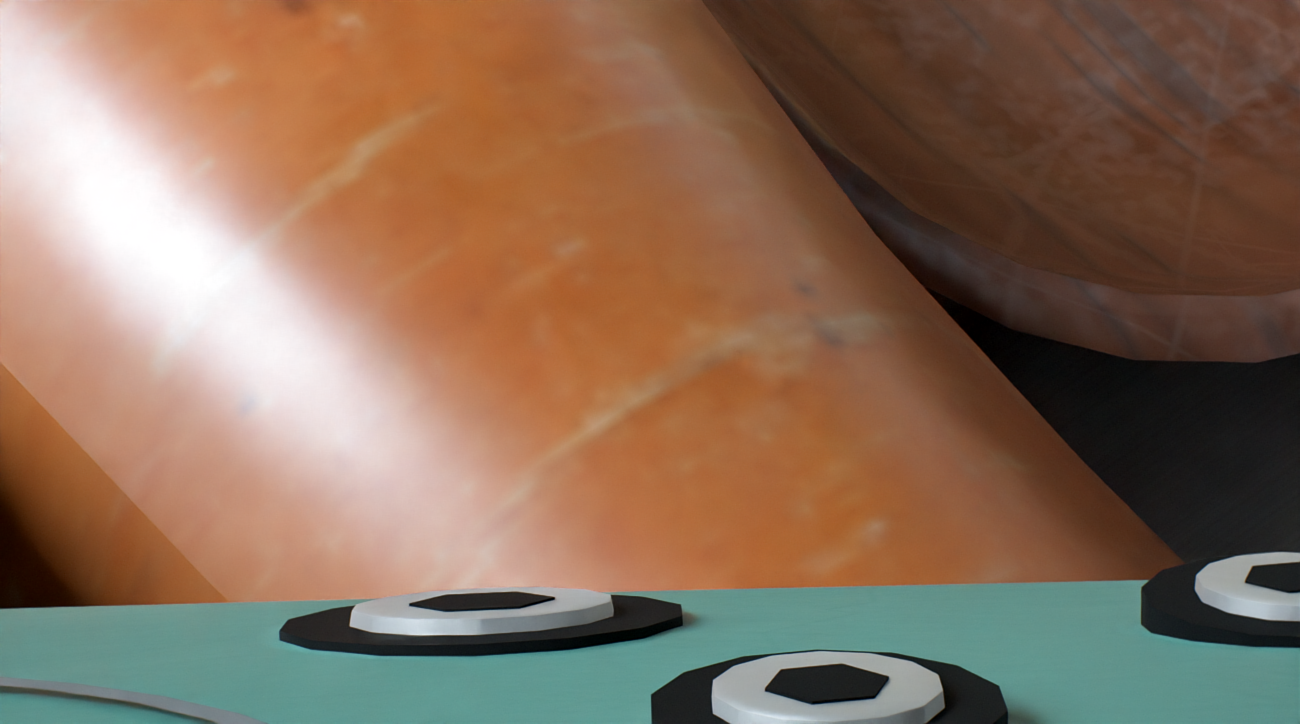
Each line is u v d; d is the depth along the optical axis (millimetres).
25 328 141
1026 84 215
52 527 140
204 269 137
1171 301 184
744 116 148
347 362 134
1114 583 78
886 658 61
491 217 136
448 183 137
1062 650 67
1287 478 208
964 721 58
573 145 139
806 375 135
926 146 208
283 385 135
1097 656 66
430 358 134
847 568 130
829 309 138
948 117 211
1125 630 69
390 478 133
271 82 140
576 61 143
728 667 61
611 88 143
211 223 138
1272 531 206
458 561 131
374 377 134
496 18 143
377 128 139
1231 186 209
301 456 134
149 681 66
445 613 70
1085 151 211
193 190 139
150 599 137
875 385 136
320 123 139
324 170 138
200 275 137
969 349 150
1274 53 218
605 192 138
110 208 140
